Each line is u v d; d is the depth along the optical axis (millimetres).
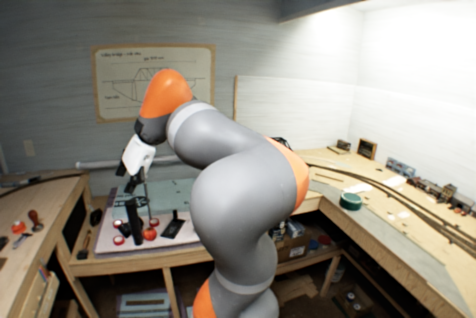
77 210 1505
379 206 1125
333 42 1694
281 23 1472
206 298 503
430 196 1218
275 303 572
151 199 1358
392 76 1548
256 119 1724
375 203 1154
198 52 1411
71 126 1302
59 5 1012
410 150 1460
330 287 1806
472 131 1017
